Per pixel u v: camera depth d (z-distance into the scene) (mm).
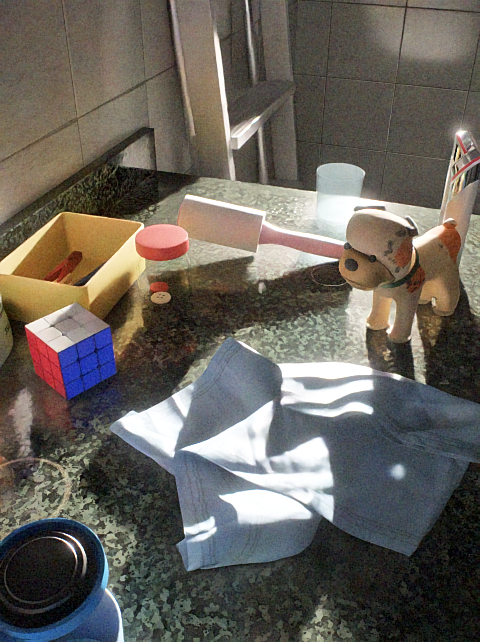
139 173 953
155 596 403
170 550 432
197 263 761
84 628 370
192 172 1212
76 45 761
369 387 538
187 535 418
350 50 1743
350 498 464
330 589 408
